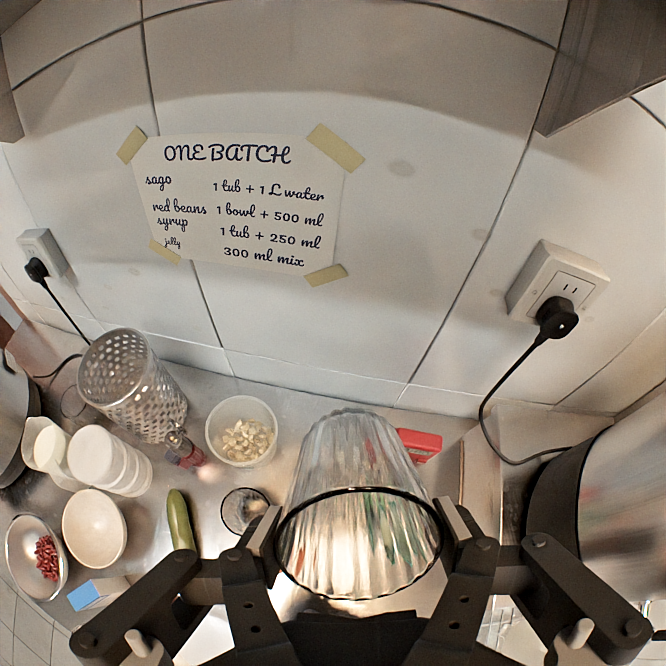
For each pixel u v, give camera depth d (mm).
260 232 277
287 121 187
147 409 371
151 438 425
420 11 104
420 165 198
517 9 81
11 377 361
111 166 225
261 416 465
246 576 70
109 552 310
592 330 283
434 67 135
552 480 276
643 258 185
